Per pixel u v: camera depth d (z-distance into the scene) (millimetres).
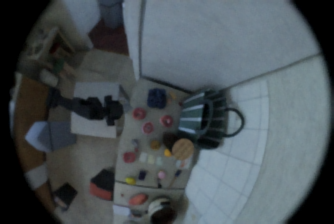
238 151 403
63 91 1140
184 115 667
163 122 684
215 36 257
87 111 301
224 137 530
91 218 880
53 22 421
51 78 877
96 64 1378
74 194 839
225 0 127
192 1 160
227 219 244
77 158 1117
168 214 574
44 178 569
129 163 606
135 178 601
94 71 1361
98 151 1268
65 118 1125
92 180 824
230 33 222
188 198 596
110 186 891
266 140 279
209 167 555
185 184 699
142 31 313
